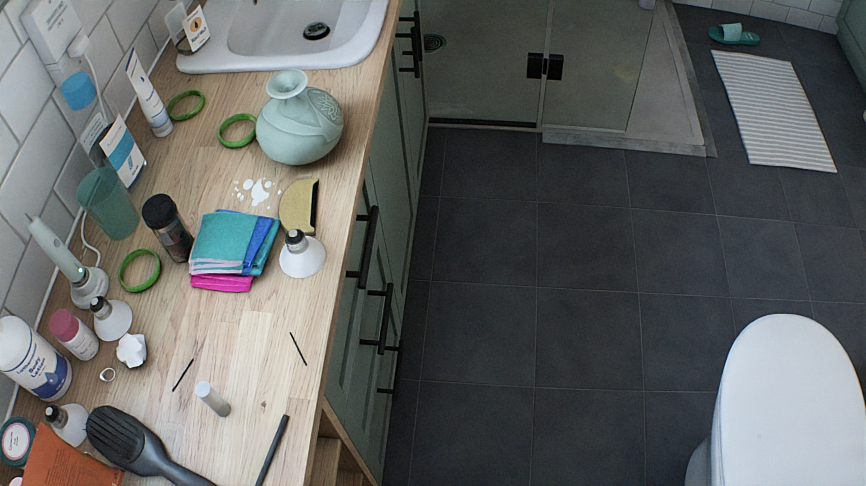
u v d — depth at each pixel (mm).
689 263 1767
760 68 2214
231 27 1112
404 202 1586
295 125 846
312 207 860
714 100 2126
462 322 1716
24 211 755
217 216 833
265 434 700
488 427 1555
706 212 1860
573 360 1635
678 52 2263
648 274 1757
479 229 1872
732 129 2046
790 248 1770
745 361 1119
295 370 741
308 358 749
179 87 1034
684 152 1991
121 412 702
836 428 1016
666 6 2437
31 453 492
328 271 812
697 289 1720
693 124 2050
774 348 1124
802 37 2349
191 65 1046
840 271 1711
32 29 693
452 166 2006
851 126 2048
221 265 794
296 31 1283
